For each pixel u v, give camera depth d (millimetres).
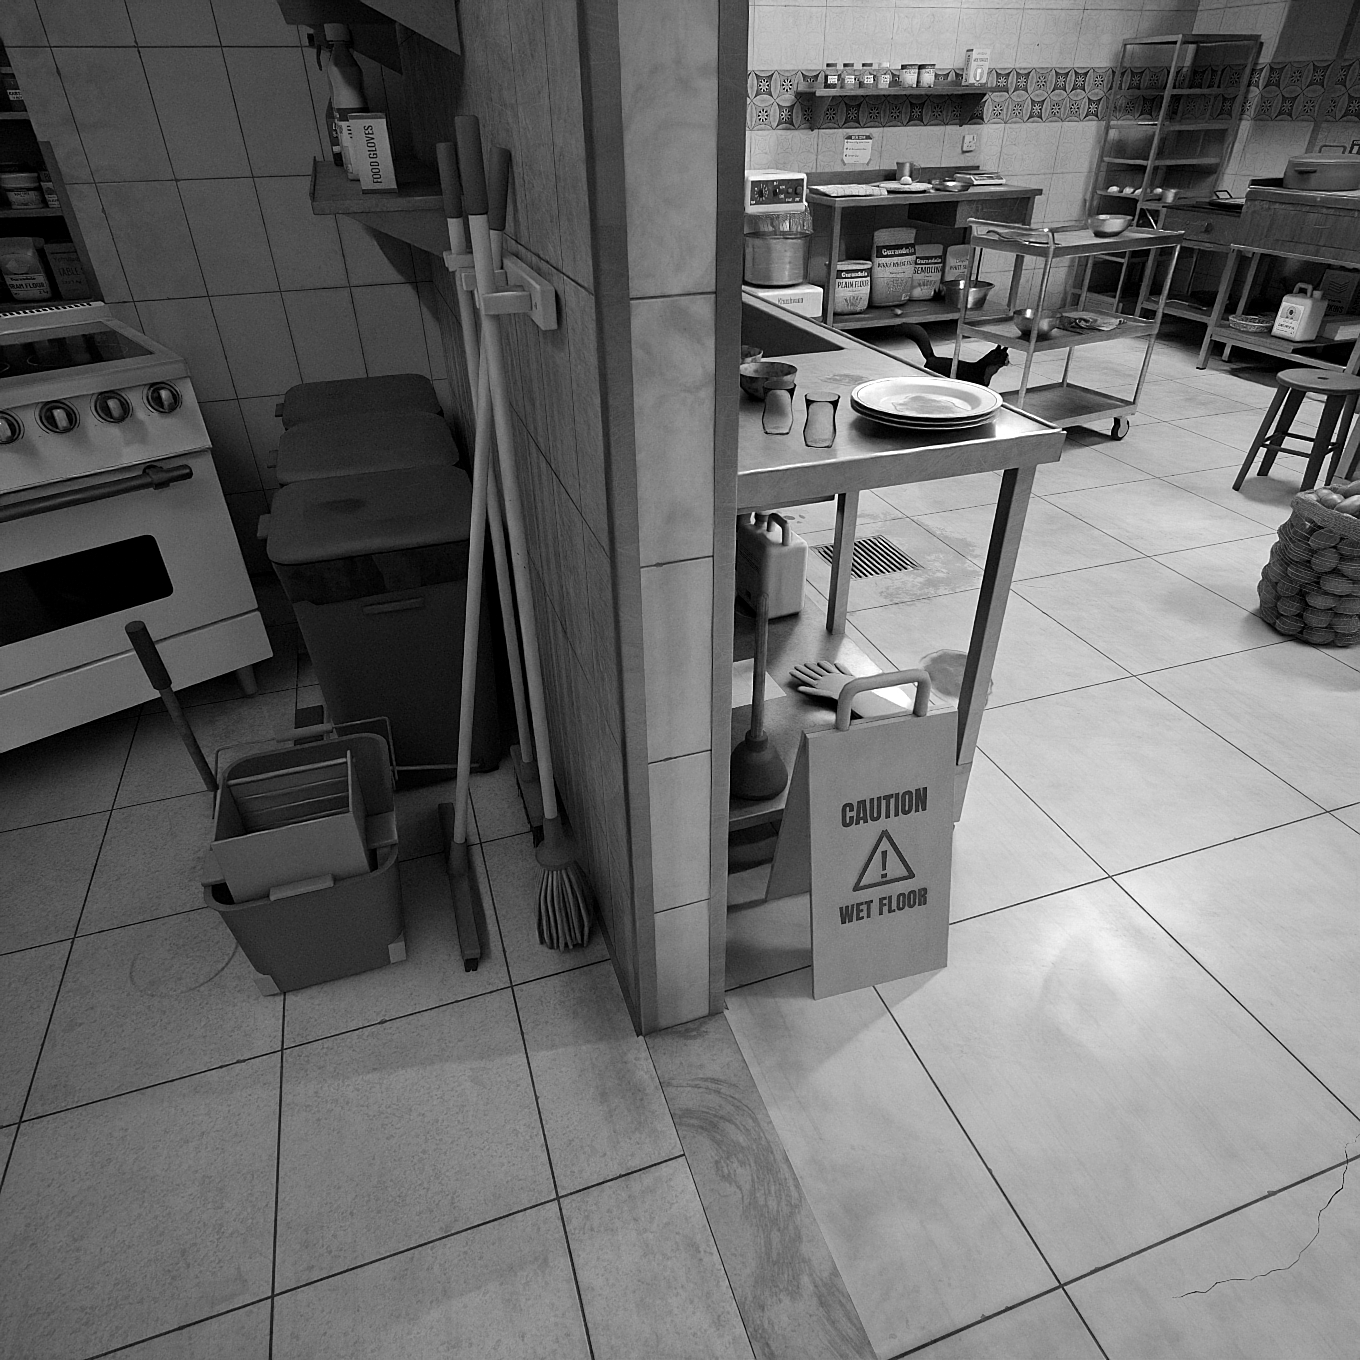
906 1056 1508
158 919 1787
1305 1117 1409
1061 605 2824
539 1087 1471
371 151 1485
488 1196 1325
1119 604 2824
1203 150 5961
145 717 2379
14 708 1989
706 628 1138
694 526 1055
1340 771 2120
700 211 874
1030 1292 1209
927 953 1638
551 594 1604
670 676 1160
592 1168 1358
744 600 2462
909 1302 1201
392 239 2691
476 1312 1199
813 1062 1501
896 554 3156
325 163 2317
